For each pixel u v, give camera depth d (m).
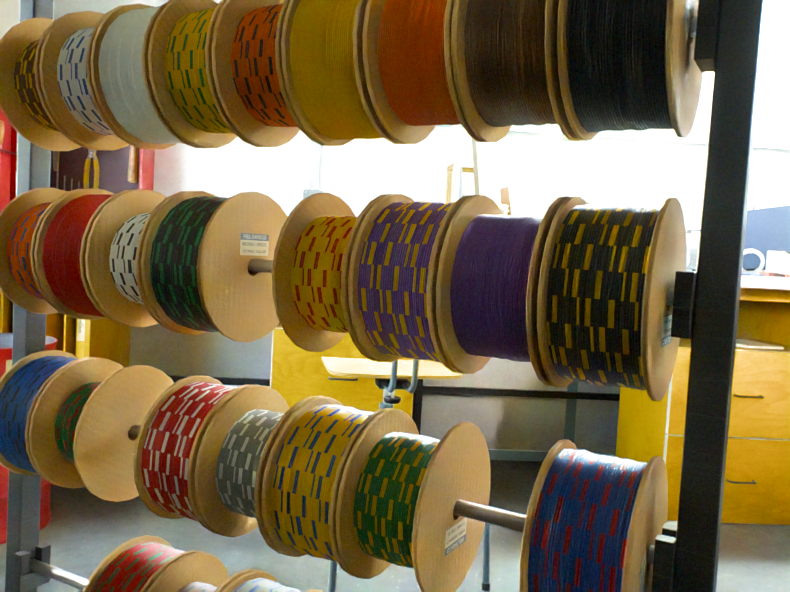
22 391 0.782
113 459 0.757
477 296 0.526
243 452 0.650
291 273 0.611
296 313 0.623
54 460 0.774
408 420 0.656
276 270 0.595
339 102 0.588
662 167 3.406
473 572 2.204
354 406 2.610
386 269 0.552
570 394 3.360
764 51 3.407
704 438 0.495
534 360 0.509
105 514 2.499
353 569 0.594
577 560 0.487
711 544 0.494
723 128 0.484
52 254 0.736
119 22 0.701
